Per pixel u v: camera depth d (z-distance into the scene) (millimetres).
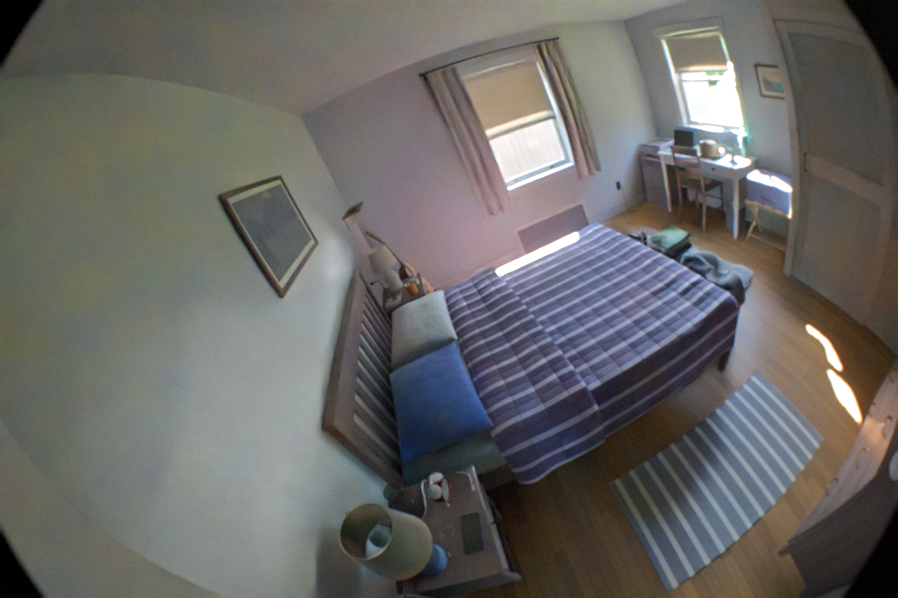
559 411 1130
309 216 1771
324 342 1305
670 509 965
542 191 3191
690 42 1667
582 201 3291
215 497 430
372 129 2635
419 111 2627
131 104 450
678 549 782
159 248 550
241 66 918
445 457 1214
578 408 1110
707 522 796
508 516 1342
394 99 2533
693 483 995
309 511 674
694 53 1722
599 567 917
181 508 336
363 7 953
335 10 875
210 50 646
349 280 2048
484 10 1481
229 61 812
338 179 2798
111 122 378
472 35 2055
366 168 2800
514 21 1896
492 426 1181
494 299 1933
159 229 562
